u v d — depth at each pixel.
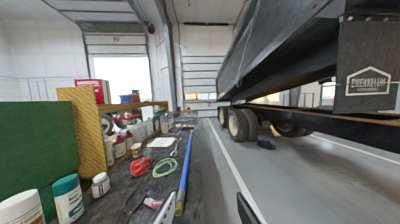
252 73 1.981
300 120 1.605
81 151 0.689
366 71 0.712
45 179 0.522
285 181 1.463
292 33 0.973
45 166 0.522
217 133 3.568
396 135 0.829
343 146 2.352
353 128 1.058
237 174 1.633
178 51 6.173
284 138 2.923
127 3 4.434
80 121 0.671
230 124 3.198
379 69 0.720
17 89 5.538
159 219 0.070
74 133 0.647
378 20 0.679
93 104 0.668
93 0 4.211
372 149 2.181
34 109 0.489
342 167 1.691
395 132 0.833
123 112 4.409
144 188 0.538
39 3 4.615
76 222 0.396
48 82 5.736
